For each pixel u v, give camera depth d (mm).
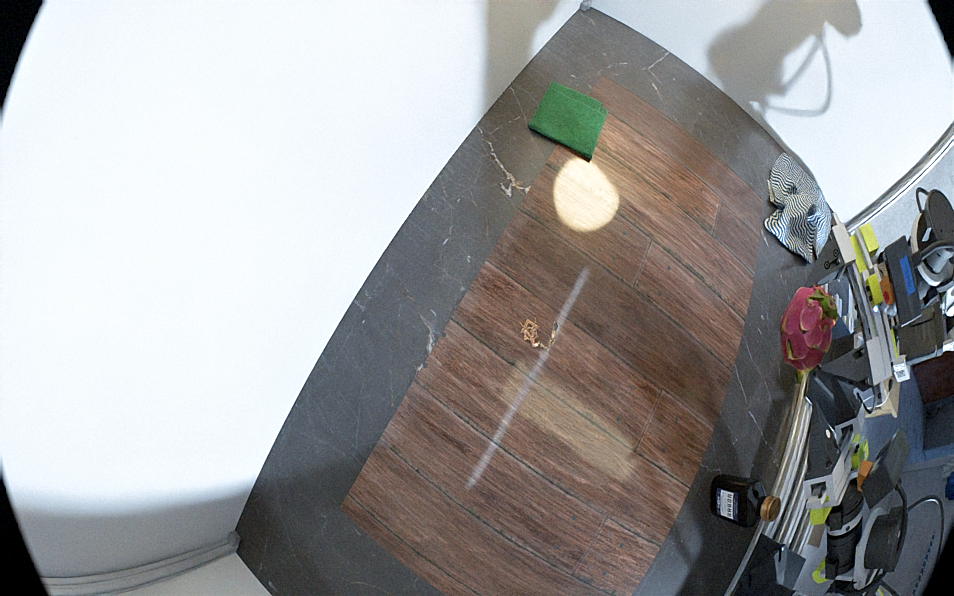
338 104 262
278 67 182
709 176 527
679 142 547
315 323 403
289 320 347
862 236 172
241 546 359
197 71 122
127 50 64
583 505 391
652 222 499
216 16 112
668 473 396
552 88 561
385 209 435
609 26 648
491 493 399
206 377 242
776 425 402
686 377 432
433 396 433
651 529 375
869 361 146
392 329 459
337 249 378
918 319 147
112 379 124
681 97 586
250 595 301
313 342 418
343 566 366
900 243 96
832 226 221
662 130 553
